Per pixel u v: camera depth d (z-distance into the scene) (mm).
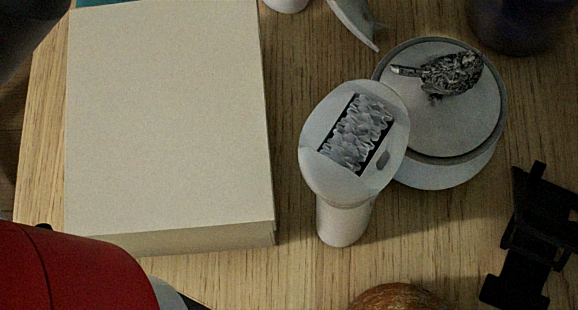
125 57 462
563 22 501
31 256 217
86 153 442
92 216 429
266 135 441
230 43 462
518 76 540
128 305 235
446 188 485
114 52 463
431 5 562
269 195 429
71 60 463
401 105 345
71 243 241
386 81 459
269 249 506
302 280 498
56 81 554
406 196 514
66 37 566
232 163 436
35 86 553
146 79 456
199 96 451
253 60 457
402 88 452
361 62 548
